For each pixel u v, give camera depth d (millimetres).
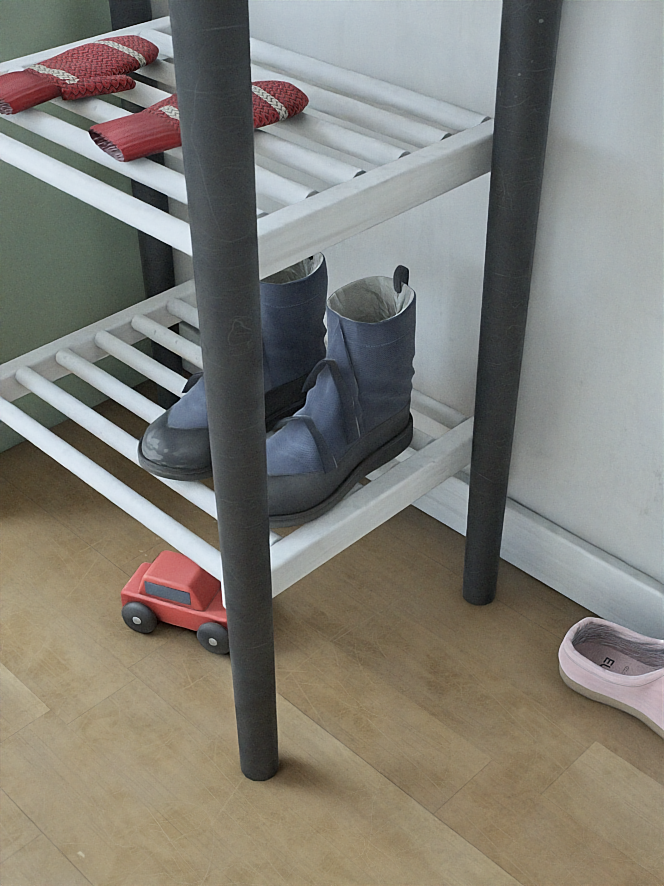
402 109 850
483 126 798
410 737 883
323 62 897
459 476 1042
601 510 947
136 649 957
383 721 896
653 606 932
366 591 1009
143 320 1081
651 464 889
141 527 1078
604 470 926
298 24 955
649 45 742
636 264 820
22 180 1056
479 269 929
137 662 945
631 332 849
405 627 975
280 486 833
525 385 947
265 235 672
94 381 1010
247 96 561
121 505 879
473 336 966
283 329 894
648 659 923
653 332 835
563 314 887
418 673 934
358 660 946
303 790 846
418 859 800
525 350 931
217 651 946
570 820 824
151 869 795
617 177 801
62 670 939
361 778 854
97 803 838
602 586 963
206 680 930
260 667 783
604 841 810
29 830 820
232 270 605
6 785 850
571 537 976
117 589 1013
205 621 948
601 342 872
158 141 748
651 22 734
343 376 846
